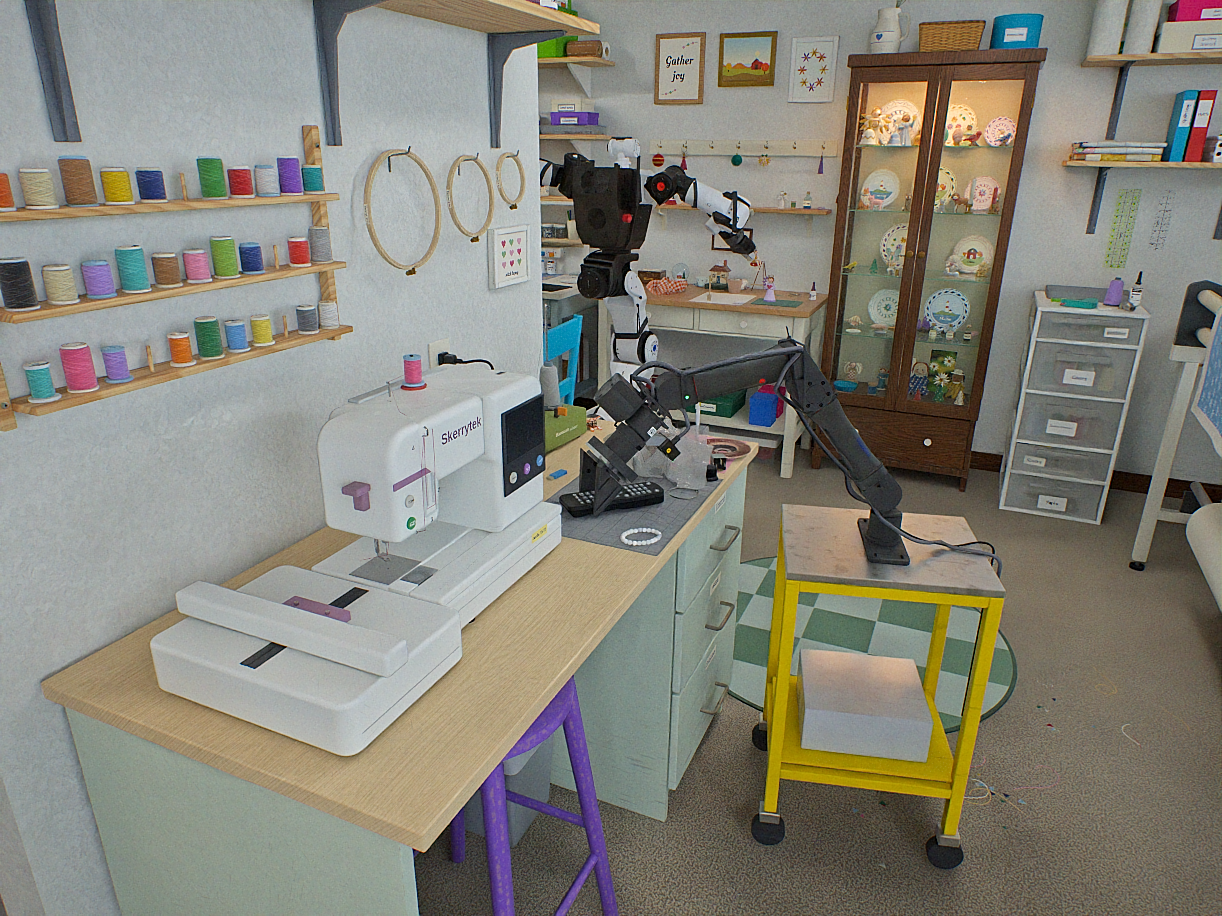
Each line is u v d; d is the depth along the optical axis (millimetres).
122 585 1123
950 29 3099
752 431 3923
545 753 1766
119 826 1077
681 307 3663
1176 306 3325
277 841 930
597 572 1302
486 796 1142
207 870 1018
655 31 3815
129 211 985
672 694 1683
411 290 1595
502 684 1027
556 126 4160
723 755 2000
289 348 1249
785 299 3697
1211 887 1652
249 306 1247
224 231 1186
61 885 1109
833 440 1523
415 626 1014
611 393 1444
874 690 1723
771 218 3869
